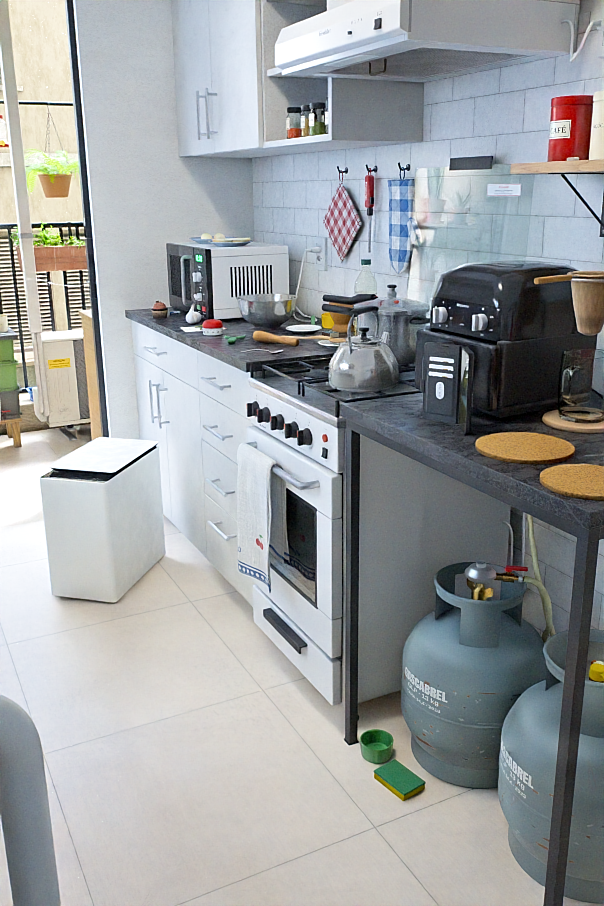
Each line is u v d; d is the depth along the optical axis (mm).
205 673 2499
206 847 1837
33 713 2317
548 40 1877
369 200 2734
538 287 1726
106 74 3217
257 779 2047
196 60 3100
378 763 2096
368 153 2754
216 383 2695
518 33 1837
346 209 2881
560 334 1782
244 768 2087
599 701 1603
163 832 1882
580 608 1334
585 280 1613
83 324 3901
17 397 4644
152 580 3100
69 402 4811
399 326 2321
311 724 2256
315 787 2018
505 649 1946
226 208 3568
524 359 1748
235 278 3109
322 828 1888
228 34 2817
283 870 1773
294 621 2326
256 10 2619
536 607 2325
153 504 3158
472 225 2336
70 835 1876
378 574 2140
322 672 2212
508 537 2391
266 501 2205
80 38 3144
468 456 1540
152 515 3156
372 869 1773
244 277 3124
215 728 2243
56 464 2919
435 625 2048
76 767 2097
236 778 2052
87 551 2876
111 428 3589
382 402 1935
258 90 2687
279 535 2273
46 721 2281
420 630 2054
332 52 1972
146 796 1994
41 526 3612
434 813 1930
